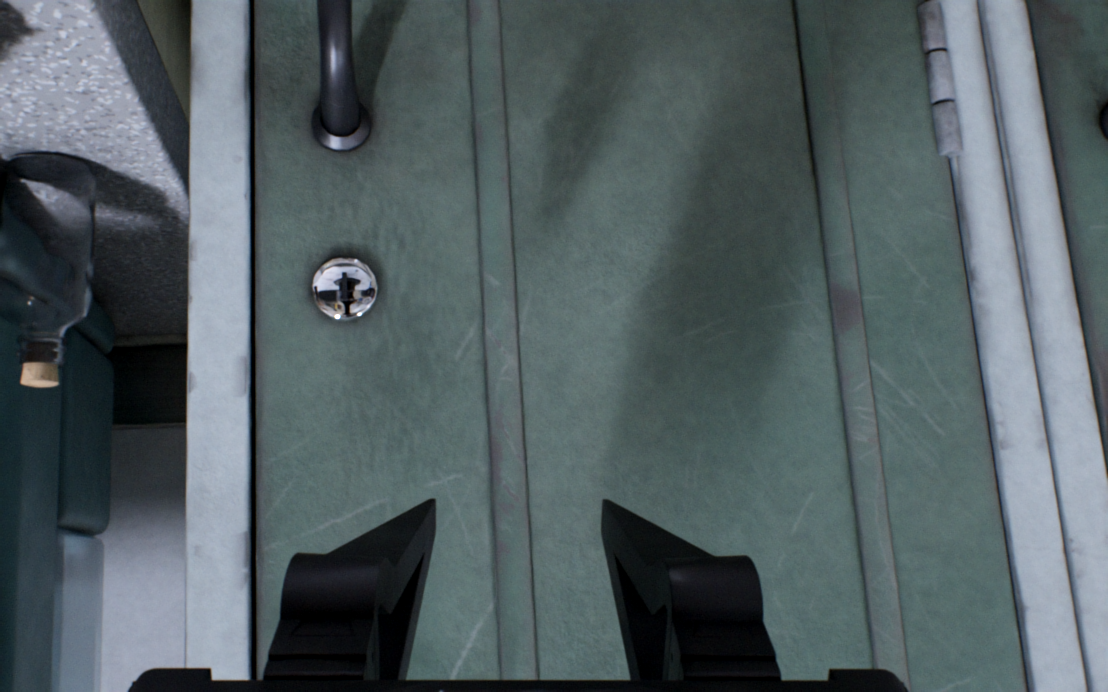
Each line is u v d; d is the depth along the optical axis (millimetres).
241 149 378
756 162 404
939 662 371
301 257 372
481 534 360
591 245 388
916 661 370
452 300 376
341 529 354
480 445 366
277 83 385
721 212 397
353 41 393
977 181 414
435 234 381
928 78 421
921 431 389
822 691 209
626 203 393
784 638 366
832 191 403
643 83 405
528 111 396
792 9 420
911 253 404
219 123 379
